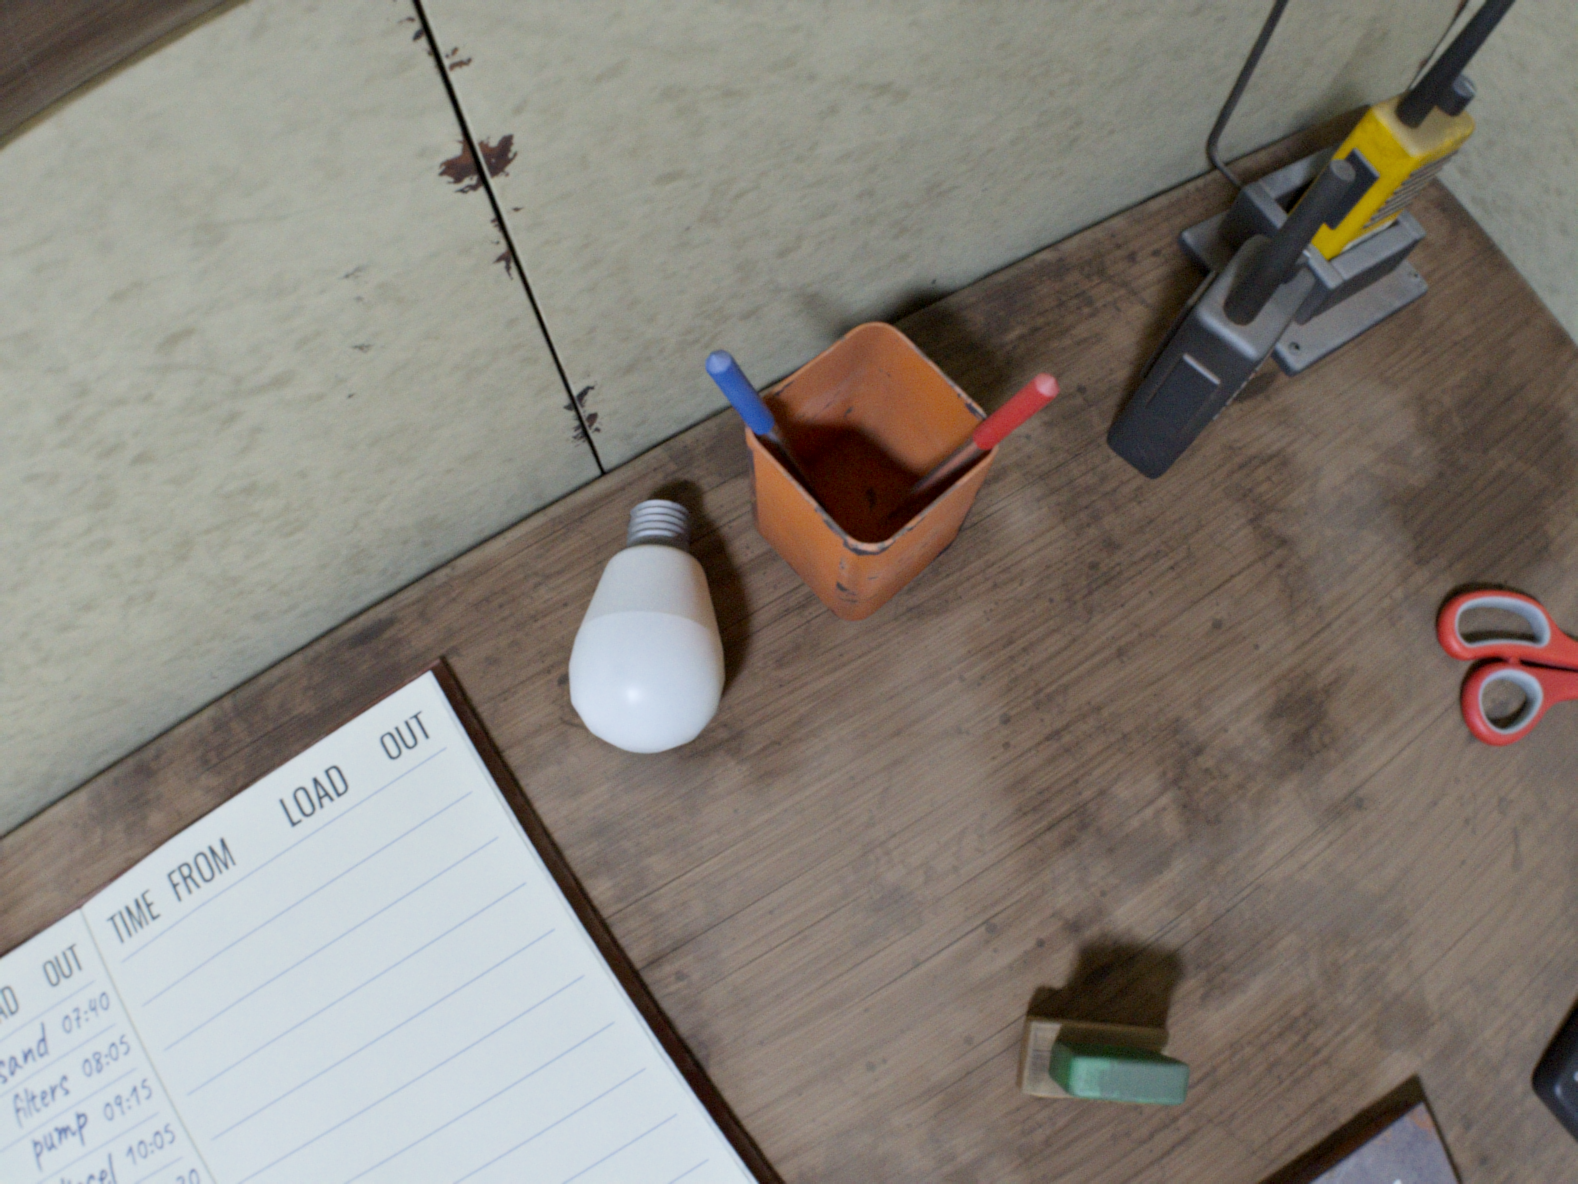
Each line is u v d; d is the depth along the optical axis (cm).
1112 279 47.1
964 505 36.8
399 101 22.5
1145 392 38.9
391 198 25.2
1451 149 36.2
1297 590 42.5
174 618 36.0
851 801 39.6
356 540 39.6
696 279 37.3
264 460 31.6
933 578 42.4
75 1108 33.3
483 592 41.9
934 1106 36.0
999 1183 35.1
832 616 41.8
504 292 31.7
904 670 41.2
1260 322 33.0
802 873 38.7
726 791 39.6
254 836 37.1
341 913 36.4
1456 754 40.2
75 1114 33.2
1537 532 43.6
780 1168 35.2
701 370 43.8
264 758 39.6
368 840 37.3
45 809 41.9
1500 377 46.3
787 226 37.4
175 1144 33.4
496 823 37.8
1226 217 45.6
